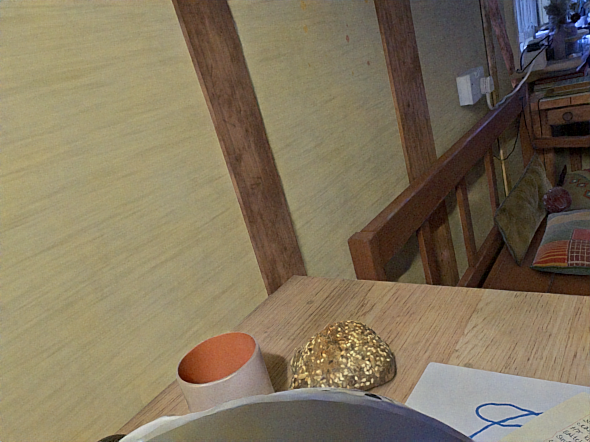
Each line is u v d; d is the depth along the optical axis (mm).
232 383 418
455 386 444
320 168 845
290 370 535
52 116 478
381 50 1036
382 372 463
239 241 680
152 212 567
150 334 562
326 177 859
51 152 476
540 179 1707
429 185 1078
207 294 631
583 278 1311
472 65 1524
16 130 451
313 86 833
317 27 846
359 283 680
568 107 1843
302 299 681
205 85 626
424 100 1196
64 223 485
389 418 53
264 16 734
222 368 499
